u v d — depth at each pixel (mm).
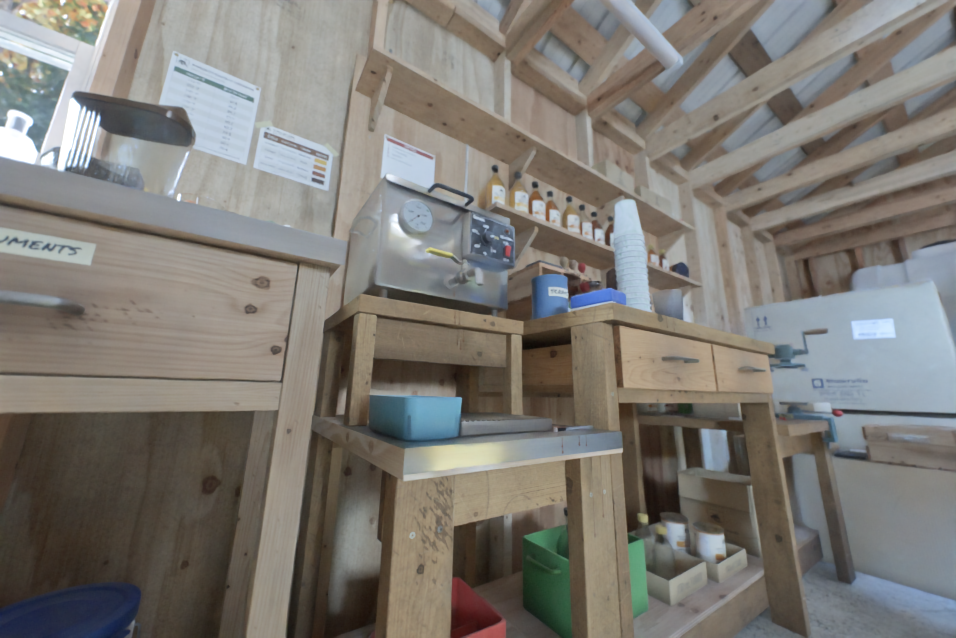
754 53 2254
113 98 396
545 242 1495
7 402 298
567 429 663
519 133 1365
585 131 2036
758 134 2851
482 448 486
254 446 813
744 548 1280
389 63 1083
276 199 1078
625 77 1851
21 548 695
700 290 2551
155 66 962
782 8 2111
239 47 1096
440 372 1183
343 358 1012
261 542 378
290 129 1140
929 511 1341
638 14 1466
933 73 1778
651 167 2589
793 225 3994
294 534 396
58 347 318
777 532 1143
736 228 3429
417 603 430
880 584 1372
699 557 1180
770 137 2327
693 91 2408
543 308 917
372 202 871
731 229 3343
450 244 884
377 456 498
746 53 2242
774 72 1823
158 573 795
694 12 1580
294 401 419
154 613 781
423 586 438
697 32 1560
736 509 1316
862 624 1125
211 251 397
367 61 1079
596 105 1993
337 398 900
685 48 1632
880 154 2324
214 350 383
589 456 608
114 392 335
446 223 889
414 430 478
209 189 983
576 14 1850
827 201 2976
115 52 849
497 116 1294
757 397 1159
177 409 359
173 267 375
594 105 2006
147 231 374
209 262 394
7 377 300
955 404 1622
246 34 1115
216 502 874
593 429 699
